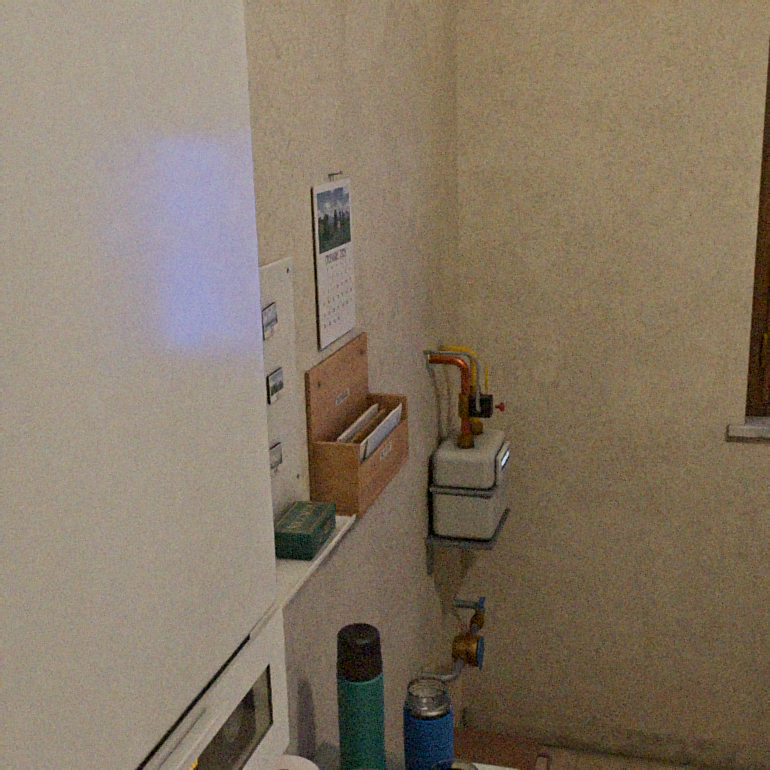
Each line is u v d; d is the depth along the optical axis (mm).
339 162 1850
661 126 2603
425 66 2396
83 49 569
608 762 3034
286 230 1624
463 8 2660
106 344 606
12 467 526
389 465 1930
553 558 2973
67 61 555
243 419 799
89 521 597
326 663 1913
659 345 2741
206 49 710
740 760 2964
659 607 2924
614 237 2702
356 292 1980
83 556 593
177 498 701
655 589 2914
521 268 2788
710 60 2535
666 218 2655
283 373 1608
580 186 2693
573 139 2668
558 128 2672
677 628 2925
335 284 1834
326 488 1772
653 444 2812
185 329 700
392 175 2177
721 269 2650
